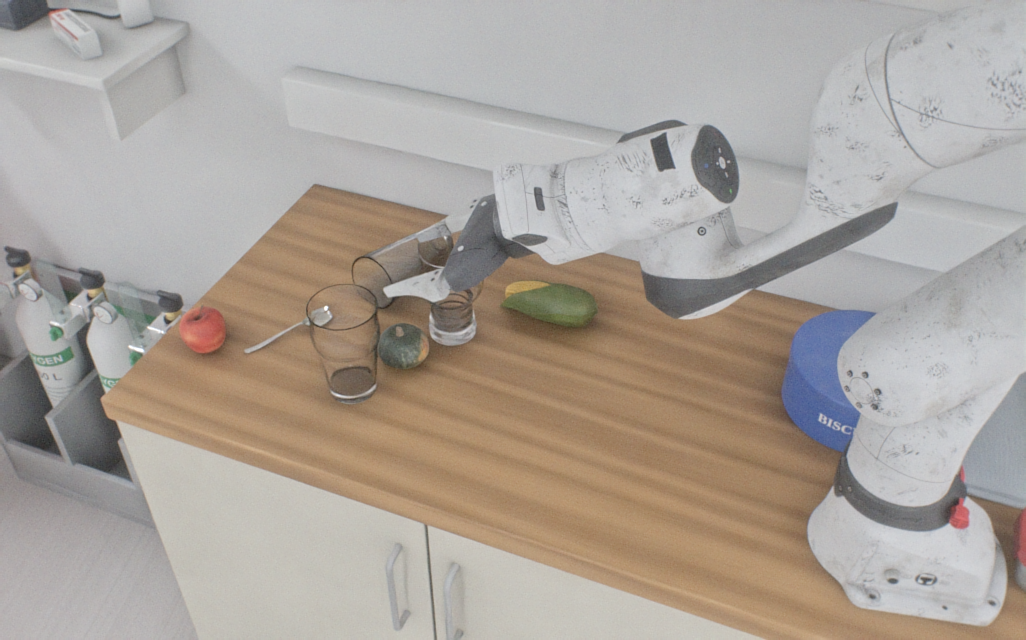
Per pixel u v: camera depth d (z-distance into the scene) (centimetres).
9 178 210.4
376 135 158.4
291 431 131.6
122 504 226.8
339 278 156.3
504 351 143.6
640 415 134.2
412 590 138.2
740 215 142.0
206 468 138.9
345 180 173.9
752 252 85.7
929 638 108.9
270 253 161.1
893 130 71.6
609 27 137.2
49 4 169.9
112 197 201.3
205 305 151.1
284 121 170.8
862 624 110.2
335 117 159.3
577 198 85.2
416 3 146.4
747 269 86.4
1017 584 114.2
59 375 223.5
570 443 130.3
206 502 145.0
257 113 172.0
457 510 121.9
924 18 120.8
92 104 186.4
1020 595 113.1
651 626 121.6
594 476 126.1
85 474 224.4
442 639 143.7
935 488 103.6
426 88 155.2
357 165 170.7
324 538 138.5
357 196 173.6
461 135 152.0
